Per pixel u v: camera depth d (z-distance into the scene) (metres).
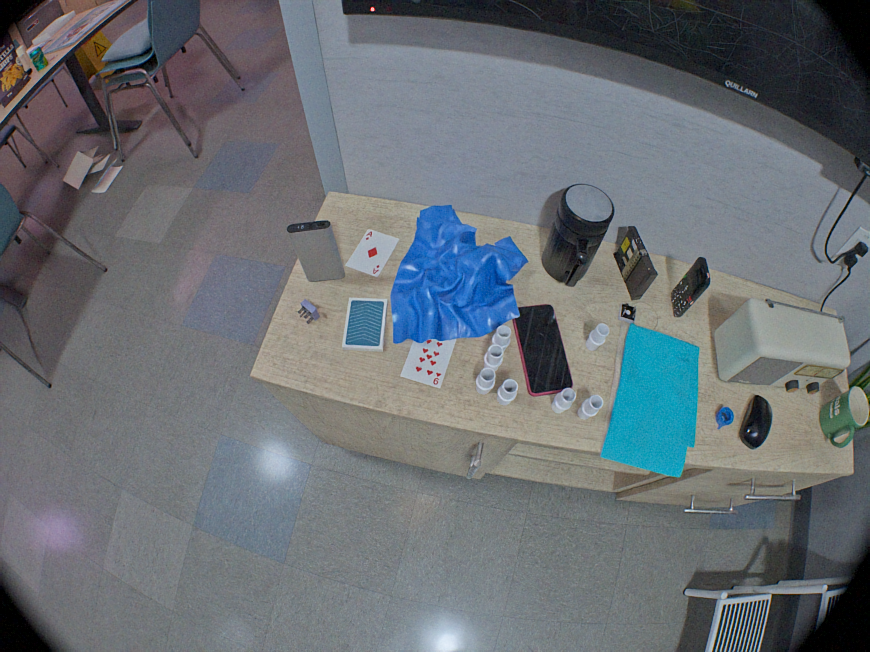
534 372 0.668
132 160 1.847
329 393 0.667
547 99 0.569
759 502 1.060
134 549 1.028
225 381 1.304
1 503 1.024
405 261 0.745
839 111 0.323
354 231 0.810
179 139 1.889
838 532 0.753
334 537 1.090
